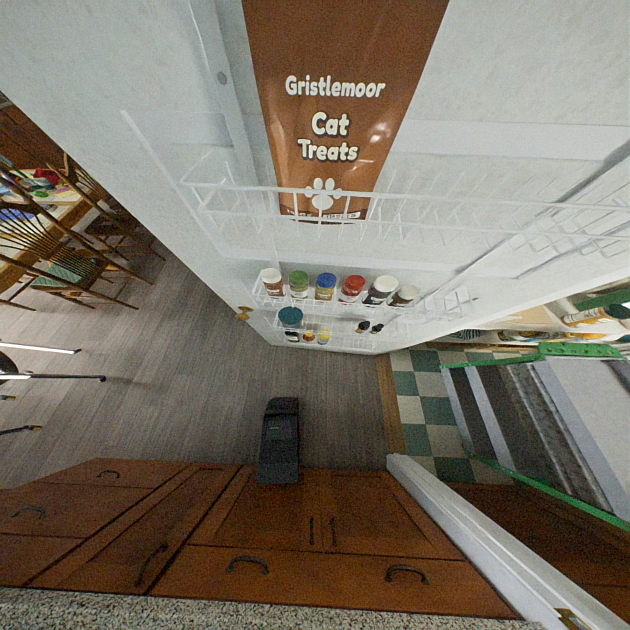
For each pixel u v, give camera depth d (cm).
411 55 12.0
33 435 129.5
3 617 39.9
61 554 53.7
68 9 14.1
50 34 15.3
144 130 21.6
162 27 14.4
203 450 125.1
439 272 40.4
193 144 22.2
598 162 19.8
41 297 188.5
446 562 55.8
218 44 14.7
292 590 46.8
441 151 20.5
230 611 41.1
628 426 72.7
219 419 134.2
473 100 16.3
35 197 149.4
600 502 62.7
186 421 133.6
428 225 19.4
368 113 14.4
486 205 25.3
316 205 21.2
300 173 18.5
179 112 19.7
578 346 84.1
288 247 37.8
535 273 36.9
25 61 16.9
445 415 135.2
